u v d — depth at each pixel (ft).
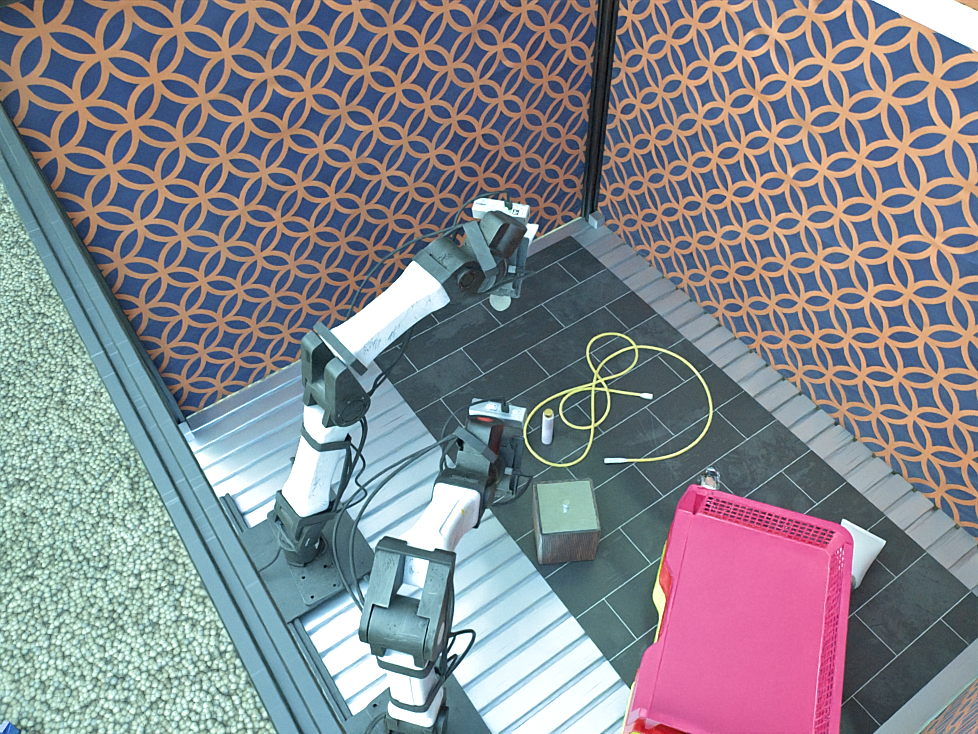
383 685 4.242
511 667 4.281
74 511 7.607
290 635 1.497
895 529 4.704
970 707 3.362
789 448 5.059
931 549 4.669
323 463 4.060
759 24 4.218
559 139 5.685
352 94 4.440
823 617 3.843
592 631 4.383
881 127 3.904
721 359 5.512
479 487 3.624
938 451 4.578
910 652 4.272
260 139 4.289
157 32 3.629
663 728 3.786
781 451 5.047
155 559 7.283
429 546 3.102
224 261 4.679
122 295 4.428
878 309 4.452
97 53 3.541
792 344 5.181
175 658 6.731
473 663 4.299
